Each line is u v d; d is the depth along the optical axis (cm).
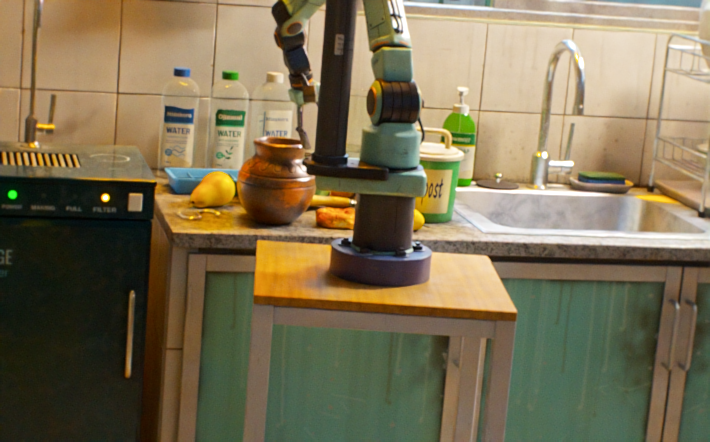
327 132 264.4
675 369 326.6
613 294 320.4
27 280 296.4
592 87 371.0
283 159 304.0
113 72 346.2
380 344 311.8
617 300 320.9
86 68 344.7
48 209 294.4
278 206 303.7
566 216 363.1
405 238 271.6
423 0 636.7
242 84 352.9
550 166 363.8
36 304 297.8
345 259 269.6
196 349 303.4
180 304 302.9
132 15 344.4
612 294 320.4
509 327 259.5
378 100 266.4
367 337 310.9
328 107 263.6
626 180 377.7
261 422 261.0
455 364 314.0
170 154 342.3
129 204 296.9
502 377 261.2
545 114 361.4
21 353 299.1
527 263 314.4
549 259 317.9
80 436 305.1
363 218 270.8
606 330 321.8
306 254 286.0
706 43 345.9
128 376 300.8
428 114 363.7
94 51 344.3
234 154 344.1
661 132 377.2
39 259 296.1
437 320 258.9
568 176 374.4
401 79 268.6
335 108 263.5
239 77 352.4
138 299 301.8
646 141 376.8
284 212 304.8
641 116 375.2
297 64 295.0
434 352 314.7
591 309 320.1
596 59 369.7
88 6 342.0
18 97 342.9
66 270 297.6
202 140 353.6
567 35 366.9
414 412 316.5
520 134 369.6
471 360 296.9
